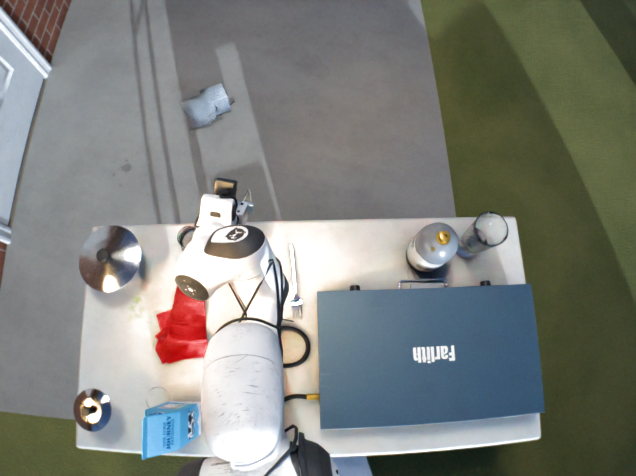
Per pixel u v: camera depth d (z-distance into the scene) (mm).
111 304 1011
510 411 847
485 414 847
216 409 441
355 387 866
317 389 957
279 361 521
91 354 974
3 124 1737
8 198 1796
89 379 956
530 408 848
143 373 963
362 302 918
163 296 1018
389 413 850
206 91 1921
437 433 926
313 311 1010
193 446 916
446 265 1043
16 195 1856
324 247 1056
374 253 1052
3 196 1758
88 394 821
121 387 952
